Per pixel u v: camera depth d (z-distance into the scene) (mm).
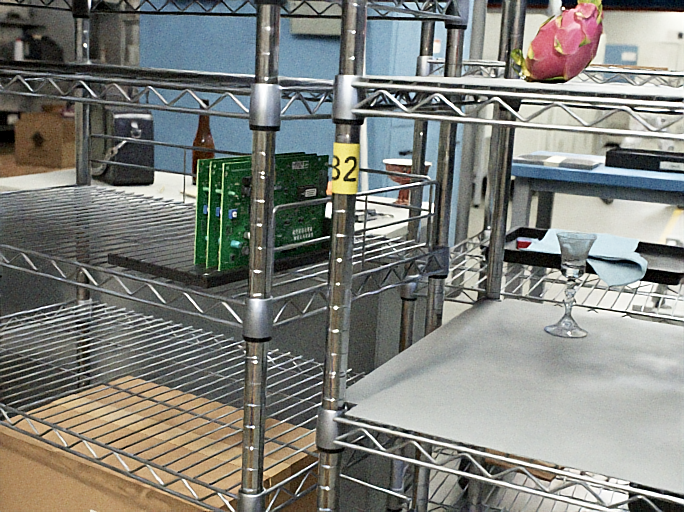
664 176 2162
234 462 1304
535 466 881
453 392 1048
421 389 1053
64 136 7241
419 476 1411
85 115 1724
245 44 4081
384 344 2003
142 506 1227
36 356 2333
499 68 2145
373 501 2075
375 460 2050
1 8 10229
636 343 1280
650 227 6812
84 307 1796
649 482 843
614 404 1038
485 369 1135
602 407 1027
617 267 1759
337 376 968
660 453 909
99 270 1118
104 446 1160
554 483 2480
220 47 4133
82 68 1310
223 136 4206
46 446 1325
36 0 10561
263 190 964
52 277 1169
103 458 1167
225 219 1053
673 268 1892
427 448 1401
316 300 1987
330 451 982
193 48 4189
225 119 4187
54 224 1386
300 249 1181
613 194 2210
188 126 4270
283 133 4082
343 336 960
